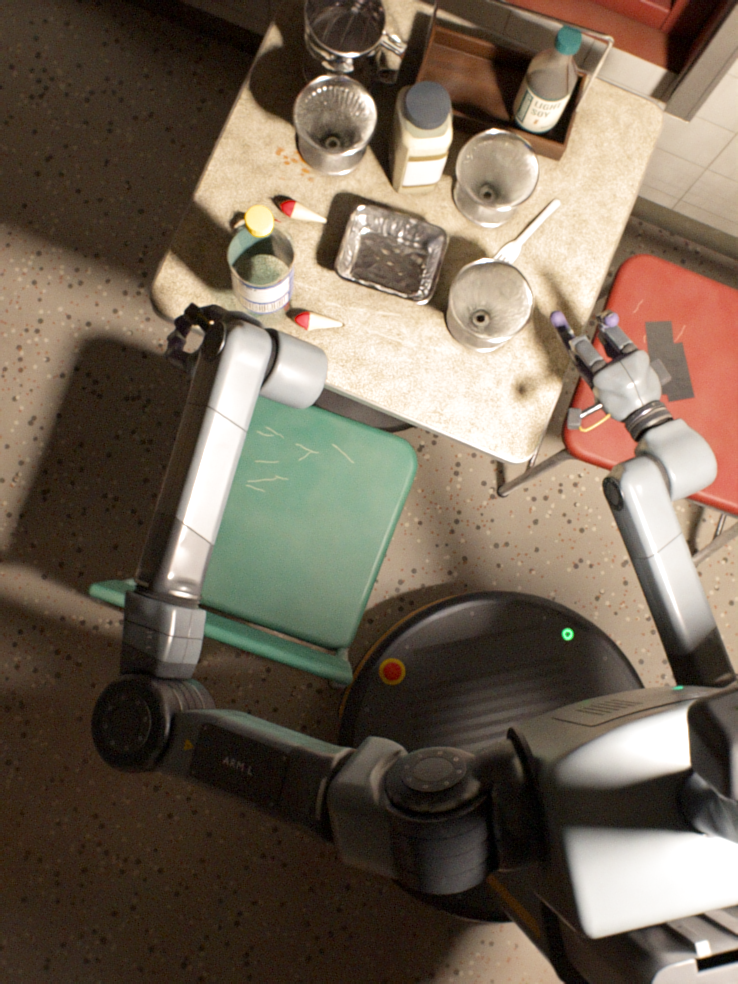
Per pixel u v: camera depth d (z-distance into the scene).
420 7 1.758
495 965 2.299
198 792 2.298
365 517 1.911
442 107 1.528
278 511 1.901
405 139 1.557
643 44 1.988
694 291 2.008
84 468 2.365
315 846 2.302
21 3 2.485
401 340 1.687
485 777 1.071
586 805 1.025
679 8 1.915
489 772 1.073
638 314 1.995
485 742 2.096
